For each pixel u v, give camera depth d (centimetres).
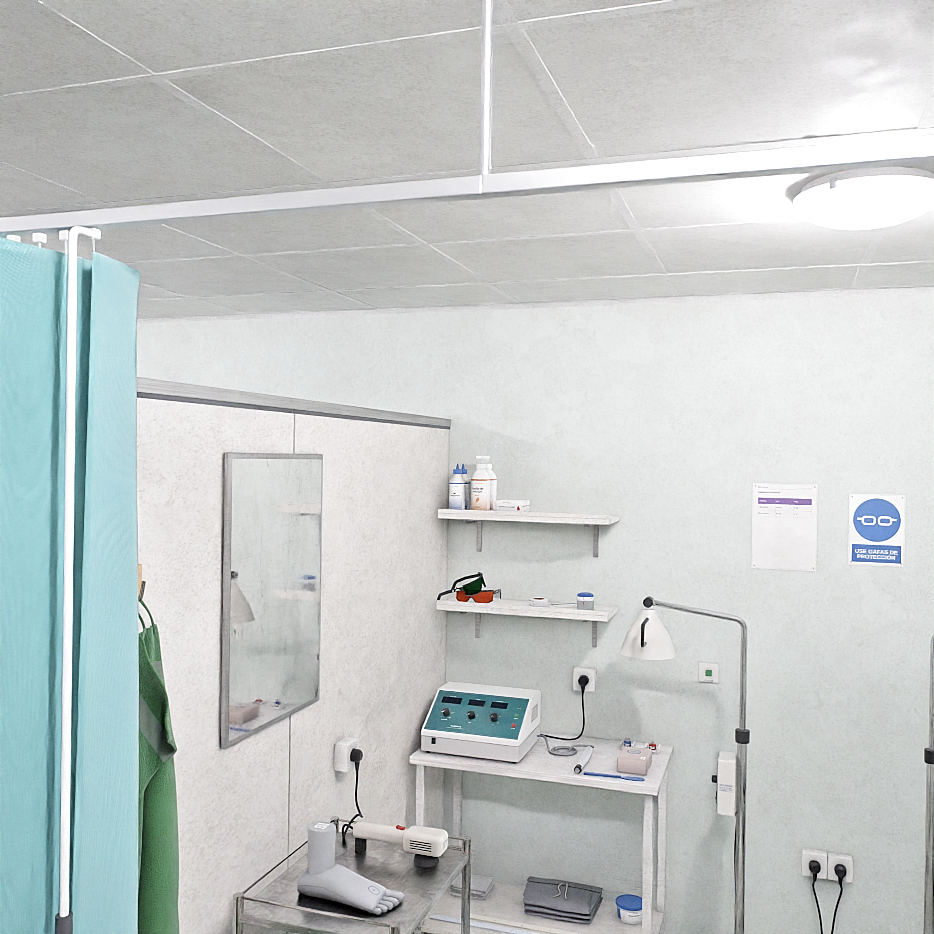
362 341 380.7
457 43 135.2
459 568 367.1
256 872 235.3
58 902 115.5
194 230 250.5
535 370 357.1
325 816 271.1
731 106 157.6
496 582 362.2
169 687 200.2
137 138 178.1
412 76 147.2
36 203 225.7
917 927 314.2
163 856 178.4
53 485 114.2
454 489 345.9
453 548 367.9
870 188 188.4
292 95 155.7
